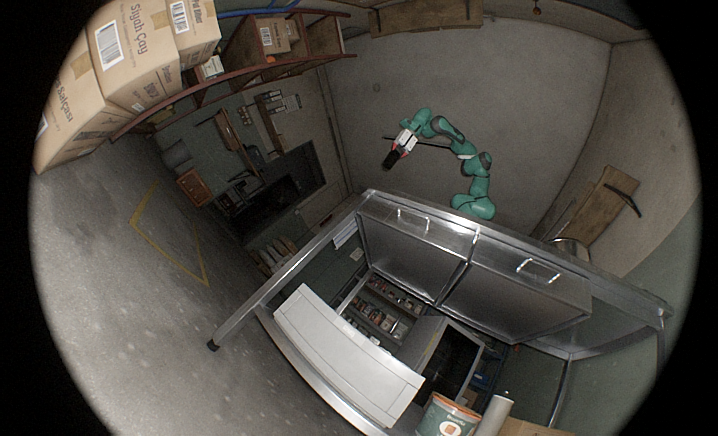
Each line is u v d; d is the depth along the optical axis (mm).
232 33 708
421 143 2311
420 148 2445
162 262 408
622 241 400
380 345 1866
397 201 685
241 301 872
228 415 178
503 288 428
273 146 2348
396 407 241
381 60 1864
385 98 2238
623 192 405
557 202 1443
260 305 444
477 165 914
